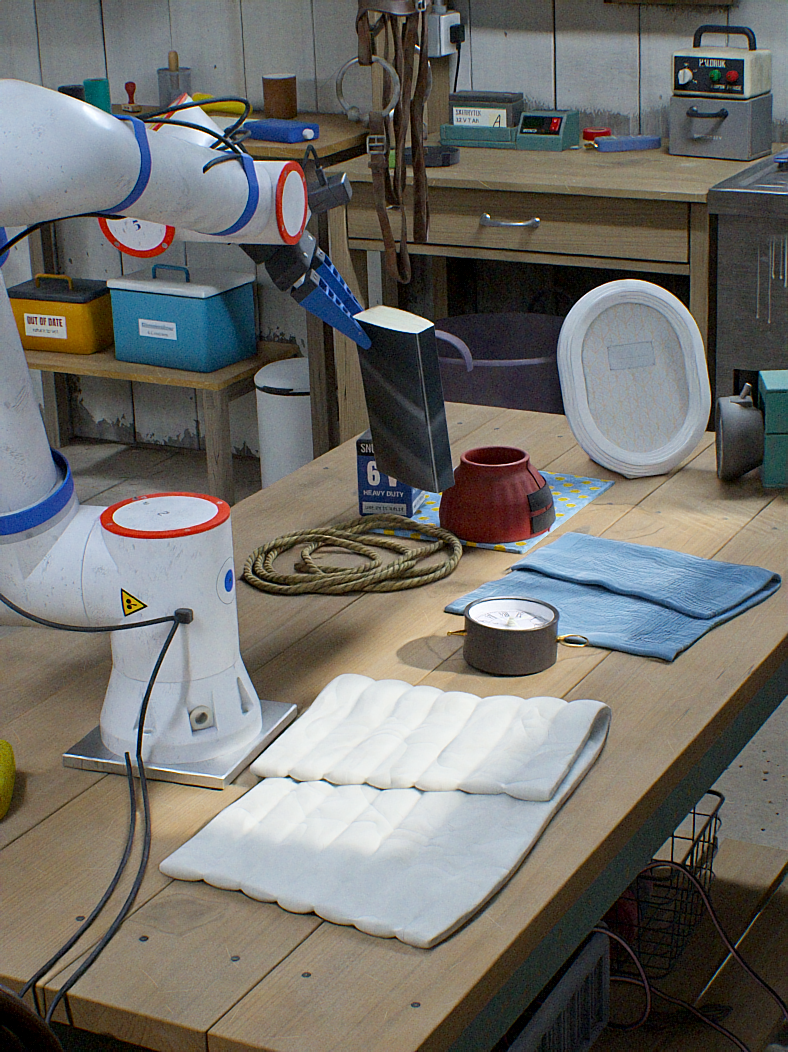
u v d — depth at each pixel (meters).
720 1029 2.449
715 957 2.641
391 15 2.297
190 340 4.962
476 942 1.613
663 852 2.901
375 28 2.377
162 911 1.675
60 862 1.757
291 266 2.132
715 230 4.050
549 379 4.426
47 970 1.597
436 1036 1.509
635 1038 2.479
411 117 2.433
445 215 4.271
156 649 1.875
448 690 2.059
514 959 1.621
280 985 1.565
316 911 1.652
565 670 2.094
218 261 5.233
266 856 1.735
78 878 1.730
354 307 2.229
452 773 1.836
